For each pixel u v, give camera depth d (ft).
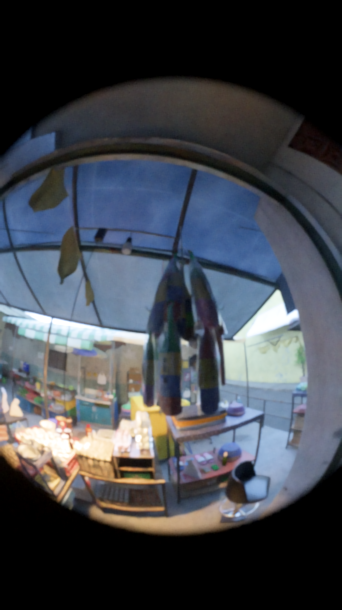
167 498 1.583
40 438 1.248
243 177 1.406
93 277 3.803
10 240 2.066
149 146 1.023
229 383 27.622
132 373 12.815
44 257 2.927
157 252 3.271
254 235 2.873
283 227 1.769
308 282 1.413
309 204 1.326
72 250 2.409
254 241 3.001
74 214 2.275
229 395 18.985
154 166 1.829
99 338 8.860
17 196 1.159
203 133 1.477
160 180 2.065
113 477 1.307
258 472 2.308
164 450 4.722
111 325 5.916
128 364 14.096
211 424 3.450
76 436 2.790
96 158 1.028
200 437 2.931
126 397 12.543
